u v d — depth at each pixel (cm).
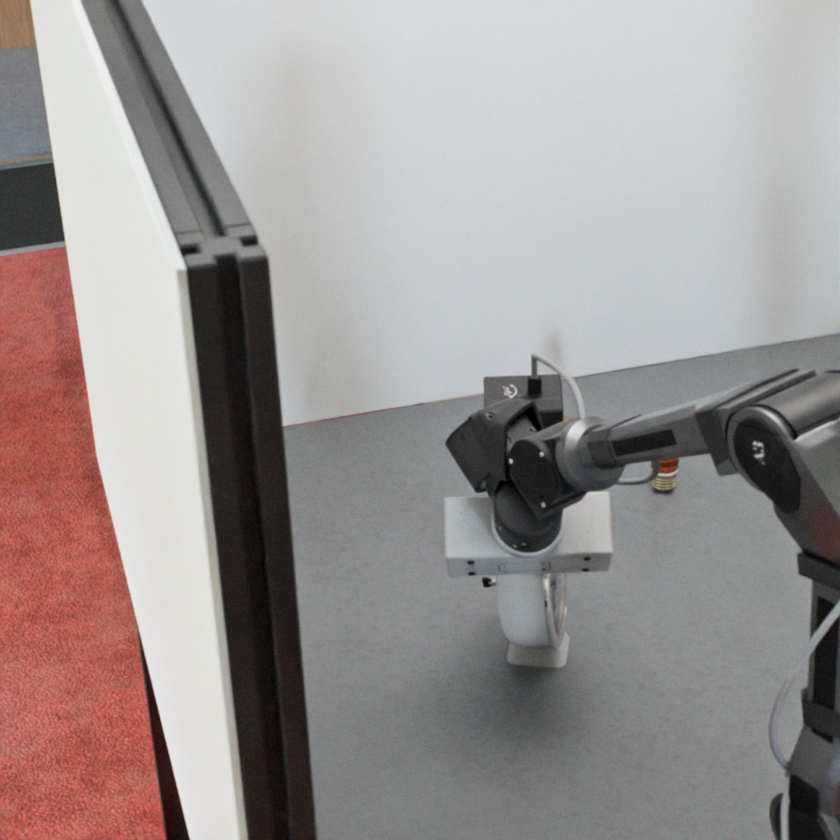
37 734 284.0
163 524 120.0
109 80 108.3
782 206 211.4
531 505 142.3
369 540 187.0
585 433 135.2
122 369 134.5
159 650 148.2
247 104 187.4
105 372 157.5
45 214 456.1
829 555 114.3
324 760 158.0
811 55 202.7
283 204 194.0
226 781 105.0
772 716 117.7
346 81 189.1
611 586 178.8
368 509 192.0
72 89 136.4
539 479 138.1
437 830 150.1
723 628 172.4
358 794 154.2
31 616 310.8
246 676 98.5
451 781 155.2
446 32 189.5
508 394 152.4
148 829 264.9
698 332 216.8
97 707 289.2
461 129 195.4
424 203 198.5
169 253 87.2
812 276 217.4
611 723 161.0
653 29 195.8
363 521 190.1
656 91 199.6
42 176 477.4
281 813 105.1
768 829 149.0
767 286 216.3
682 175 205.7
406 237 199.9
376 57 188.7
